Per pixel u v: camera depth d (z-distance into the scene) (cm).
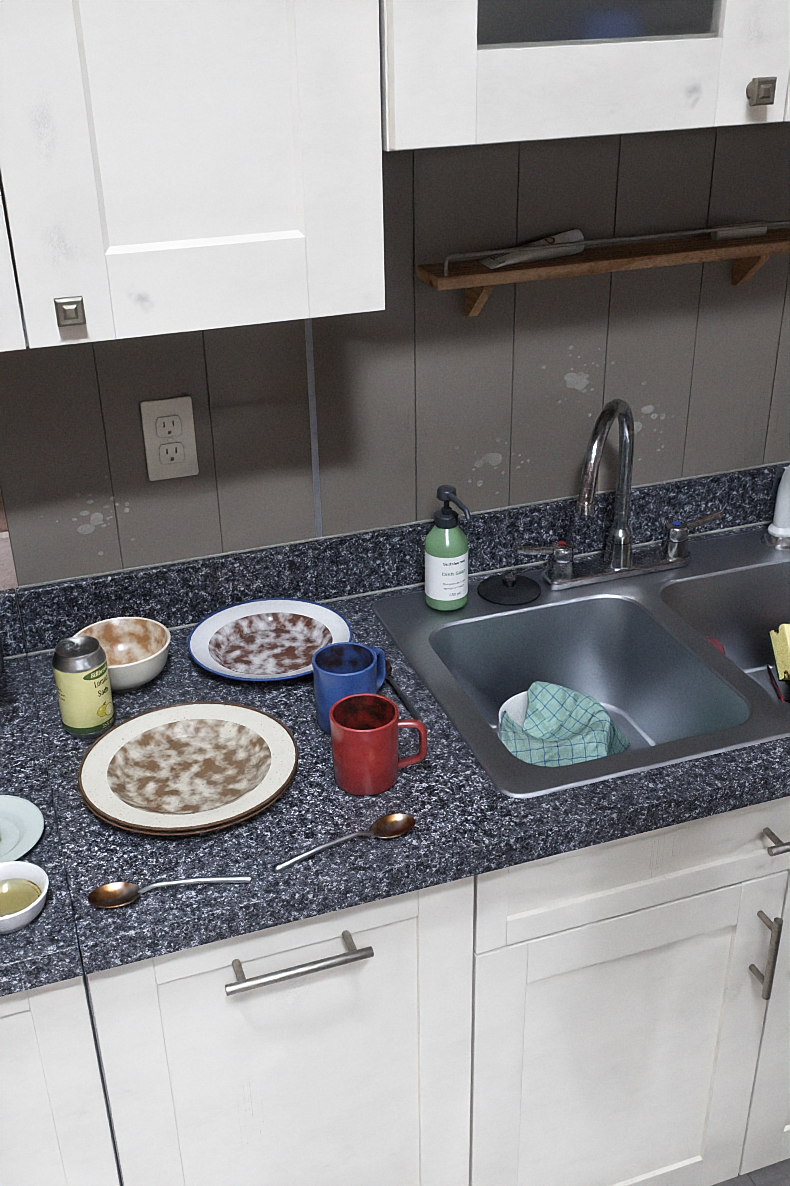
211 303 131.0
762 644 205.2
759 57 136.2
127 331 129.3
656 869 157.2
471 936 150.2
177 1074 145.1
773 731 157.5
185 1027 142.3
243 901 131.9
